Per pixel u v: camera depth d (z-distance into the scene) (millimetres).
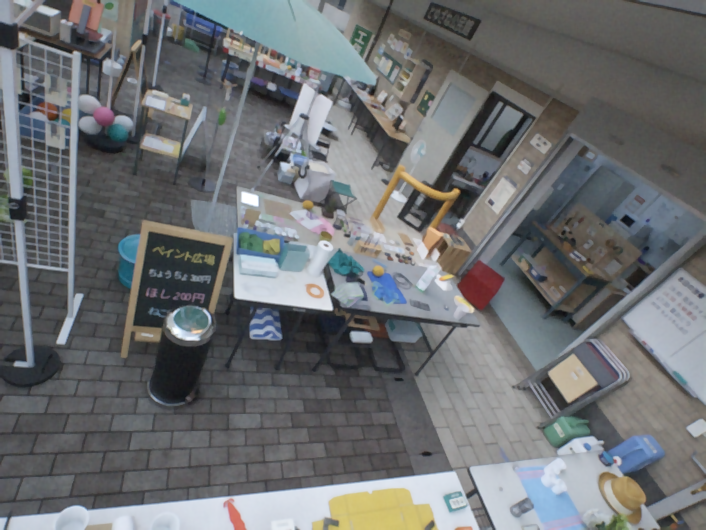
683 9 1827
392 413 2772
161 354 1909
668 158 3009
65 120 3474
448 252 4648
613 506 1980
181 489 1841
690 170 2861
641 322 3080
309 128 4254
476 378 3514
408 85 6832
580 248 5337
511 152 4656
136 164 3543
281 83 7281
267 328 2380
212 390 2303
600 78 3774
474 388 3388
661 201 6719
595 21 3063
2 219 2550
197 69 6776
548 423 3402
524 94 4621
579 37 3938
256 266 2201
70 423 1844
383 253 3089
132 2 5172
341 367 2878
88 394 1980
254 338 2383
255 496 1329
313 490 1431
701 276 2786
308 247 2382
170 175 3857
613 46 3507
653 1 1962
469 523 1603
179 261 2064
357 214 5067
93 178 3303
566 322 5361
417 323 3071
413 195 5329
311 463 2225
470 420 3062
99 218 2973
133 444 1897
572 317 5330
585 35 3708
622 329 3208
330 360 2849
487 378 3582
